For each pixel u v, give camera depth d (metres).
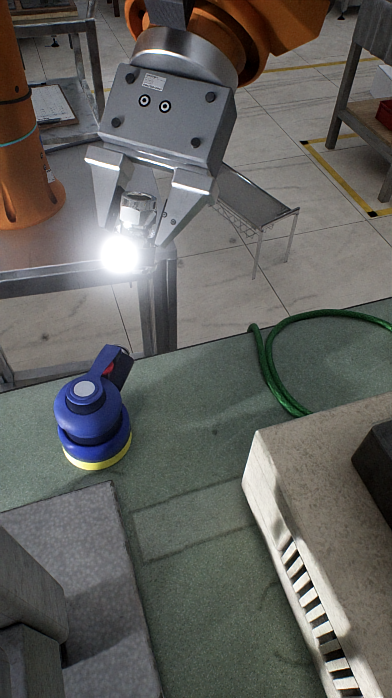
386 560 0.306
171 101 0.284
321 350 0.578
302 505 0.328
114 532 0.402
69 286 0.678
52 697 0.227
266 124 2.608
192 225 2.007
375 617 0.285
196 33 0.268
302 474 0.343
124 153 0.297
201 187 0.285
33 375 1.324
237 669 0.370
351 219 2.055
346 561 0.305
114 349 0.468
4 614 0.191
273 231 1.990
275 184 2.223
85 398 0.414
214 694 0.359
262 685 0.363
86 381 0.429
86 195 0.747
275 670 0.370
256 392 0.537
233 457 0.485
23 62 2.987
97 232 0.687
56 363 1.524
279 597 0.403
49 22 1.266
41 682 0.214
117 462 0.479
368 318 0.605
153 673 0.340
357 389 0.542
